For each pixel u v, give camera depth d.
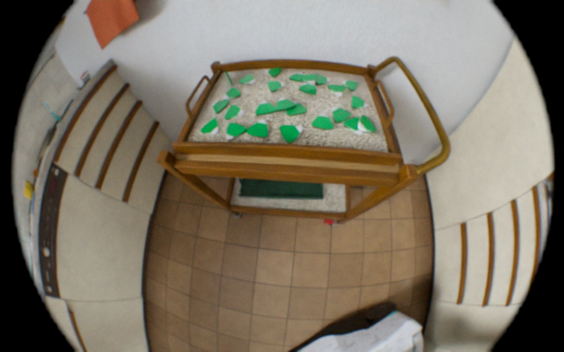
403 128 0.728
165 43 0.402
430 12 0.188
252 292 0.765
